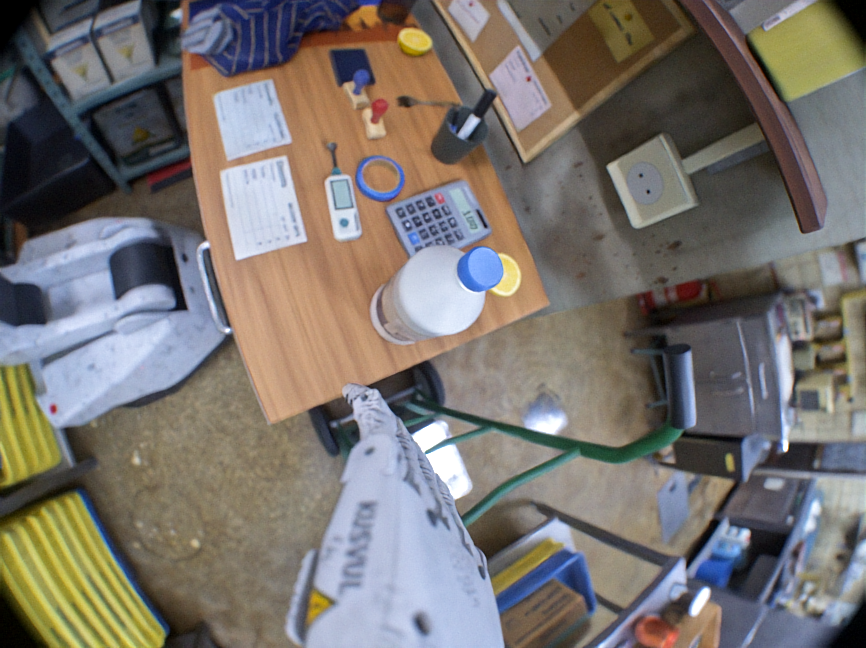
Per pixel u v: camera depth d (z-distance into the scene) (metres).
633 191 0.360
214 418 1.032
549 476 1.485
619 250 0.449
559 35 0.360
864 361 0.806
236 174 0.423
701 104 0.265
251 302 0.418
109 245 0.595
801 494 1.552
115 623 0.509
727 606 1.185
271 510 1.055
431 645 0.052
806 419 1.139
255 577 0.982
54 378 0.556
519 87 0.466
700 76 0.249
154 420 0.945
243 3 0.414
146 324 0.677
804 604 1.039
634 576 1.657
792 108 0.179
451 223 0.517
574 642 0.876
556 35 0.364
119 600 0.600
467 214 0.530
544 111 0.449
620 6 0.269
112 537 0.790
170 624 0.796
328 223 0.468
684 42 0.242
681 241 0.358
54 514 0.532
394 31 0.553
